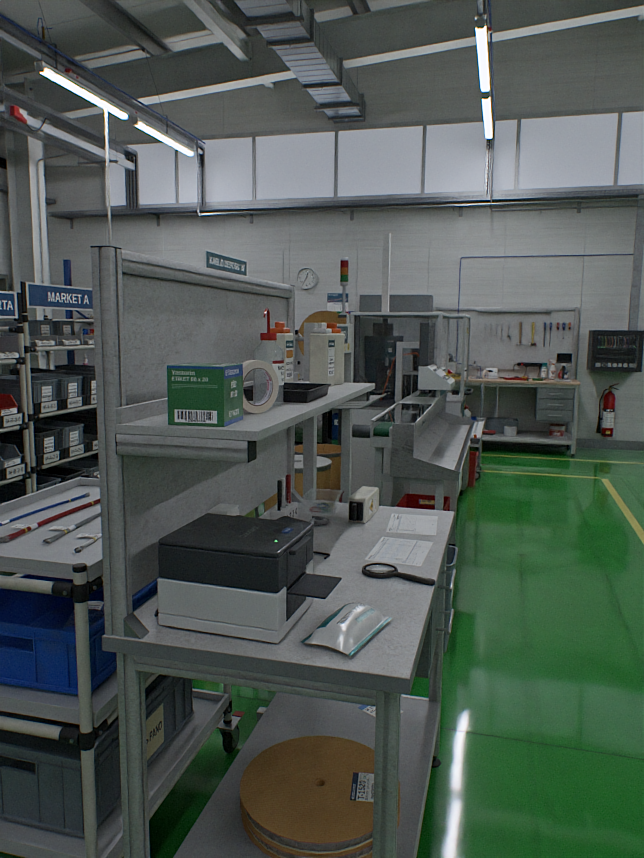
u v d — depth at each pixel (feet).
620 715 8.819
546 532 16.811
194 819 6.878
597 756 7.962
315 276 30.975
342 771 6.014
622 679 9.733
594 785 7.453
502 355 29.345
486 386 29.830
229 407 4.139
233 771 6.406
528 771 7.679
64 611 6.997
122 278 4.233
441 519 7.136
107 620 4.360
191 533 4.535
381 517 7.190
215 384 4.037
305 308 31.443
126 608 4.408
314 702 7.604
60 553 5.452
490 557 14.916
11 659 5.571
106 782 5.852
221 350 5.775
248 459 3.958
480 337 29.479
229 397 4.132
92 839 5.164
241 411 4.367
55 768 5.600
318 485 13.047
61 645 5.434
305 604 4.720
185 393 4.084
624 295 27.925
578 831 6.765
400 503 14.137
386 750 4.032
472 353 29.656
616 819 6.936
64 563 4.996
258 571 4.215
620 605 12.367
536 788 7.395
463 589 13.057
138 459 4.523
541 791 7.347
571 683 9.609
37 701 5.253
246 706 8.943
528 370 29.289
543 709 8.941
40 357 31.578
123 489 4.293
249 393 5.526
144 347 4.532
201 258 32.416
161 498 4.860
